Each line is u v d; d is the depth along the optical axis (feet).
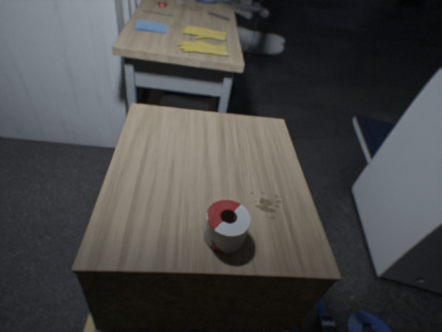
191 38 5.060
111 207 2.251
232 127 3.303
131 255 1.986
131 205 2.292
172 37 4.961
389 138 5.828
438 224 4.234
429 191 4.500
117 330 2.700
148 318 2.487
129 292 2.137
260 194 2.584
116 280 2.003
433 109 4.834
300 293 2.262
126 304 2.275
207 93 5.149
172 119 3.245
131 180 2.485
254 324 2.685
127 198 2.337
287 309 2.470
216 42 5.098
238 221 2.039
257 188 2.634
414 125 5.171
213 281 2.075
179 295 2.209
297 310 2.491
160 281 2.042
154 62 4.656
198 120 3.307
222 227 1.982
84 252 1.957
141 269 1.924
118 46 4.365
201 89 5.094
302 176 2.849
